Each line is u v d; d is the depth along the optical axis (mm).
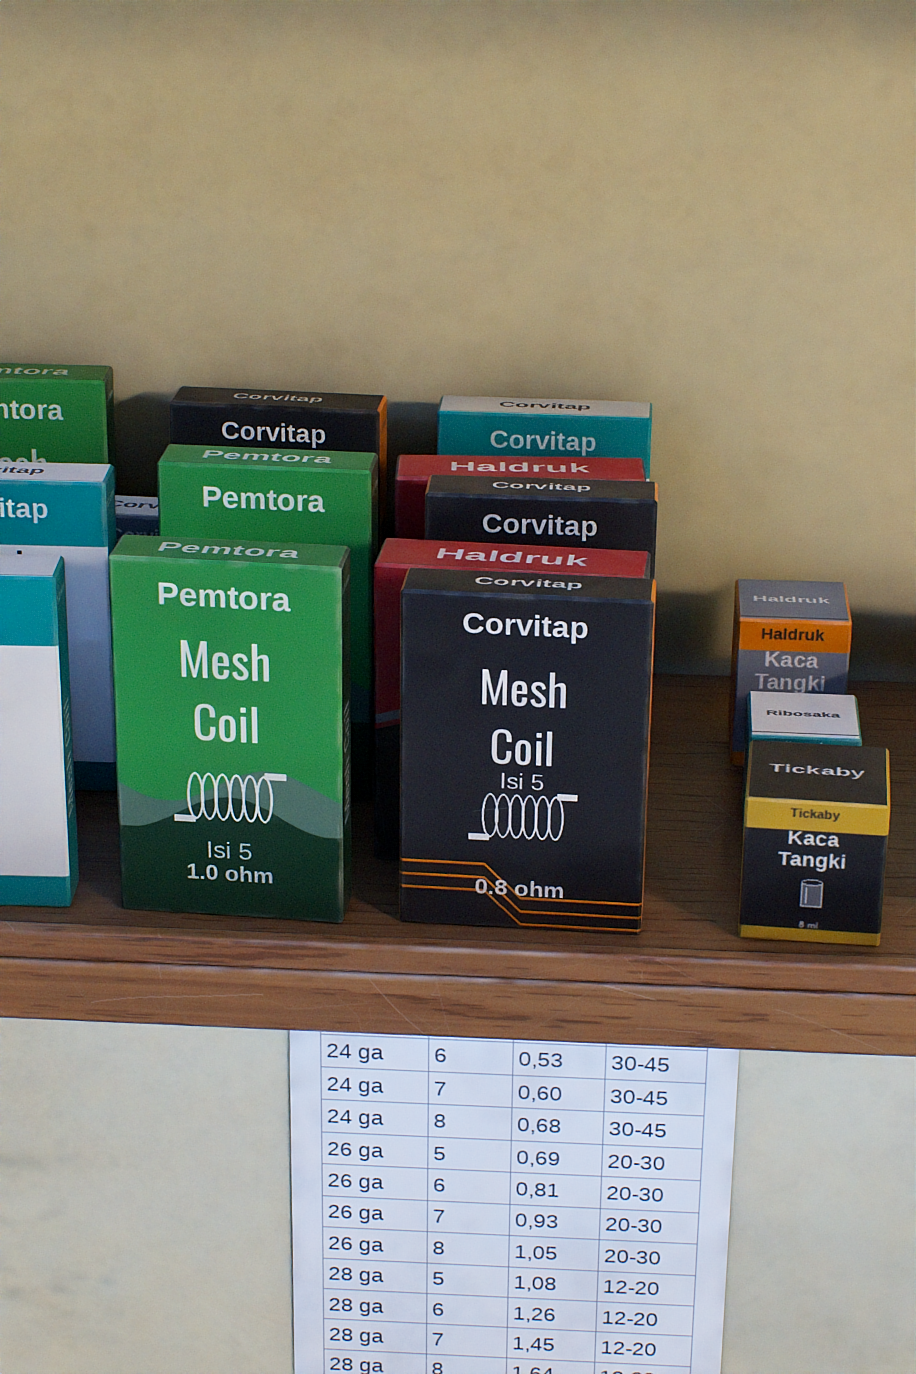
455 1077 964
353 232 853
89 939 724
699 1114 963
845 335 856
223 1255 999
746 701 829
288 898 745
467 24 827
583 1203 980
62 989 731
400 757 730
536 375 867
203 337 869
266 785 733
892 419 865
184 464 778
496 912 744
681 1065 956
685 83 829
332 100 838
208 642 720
